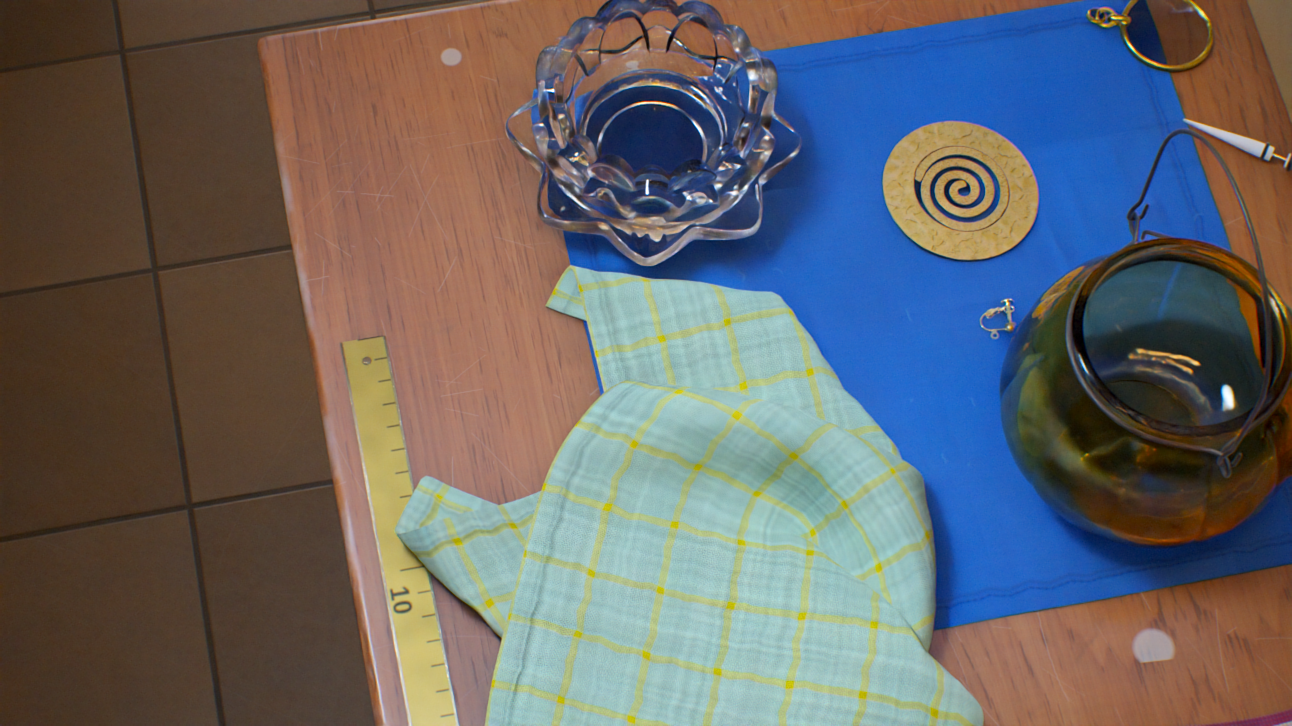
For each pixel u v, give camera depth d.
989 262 1.100
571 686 0.995
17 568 1.965
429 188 1.108
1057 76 1.141
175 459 2.007
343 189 1.106
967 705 0.998
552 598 1.013
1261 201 1.118
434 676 1.013
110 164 2.116
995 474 1.058
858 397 1.071
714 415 1.028
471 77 1.132
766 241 1.101
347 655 1.944
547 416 1.064
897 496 1.017
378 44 1.138
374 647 1.019
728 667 1.005
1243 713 1.019
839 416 1.057
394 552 1.035
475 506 1.044
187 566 1.970
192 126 2.134
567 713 0.990
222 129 2.134
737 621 1.013
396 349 1.075
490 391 1.068
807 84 1.135
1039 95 1.136
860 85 1.136
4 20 2.172
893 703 0.993
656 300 1.073
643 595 1.017
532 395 1.068
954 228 1.102
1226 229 1.112
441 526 1.017
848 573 1.022
